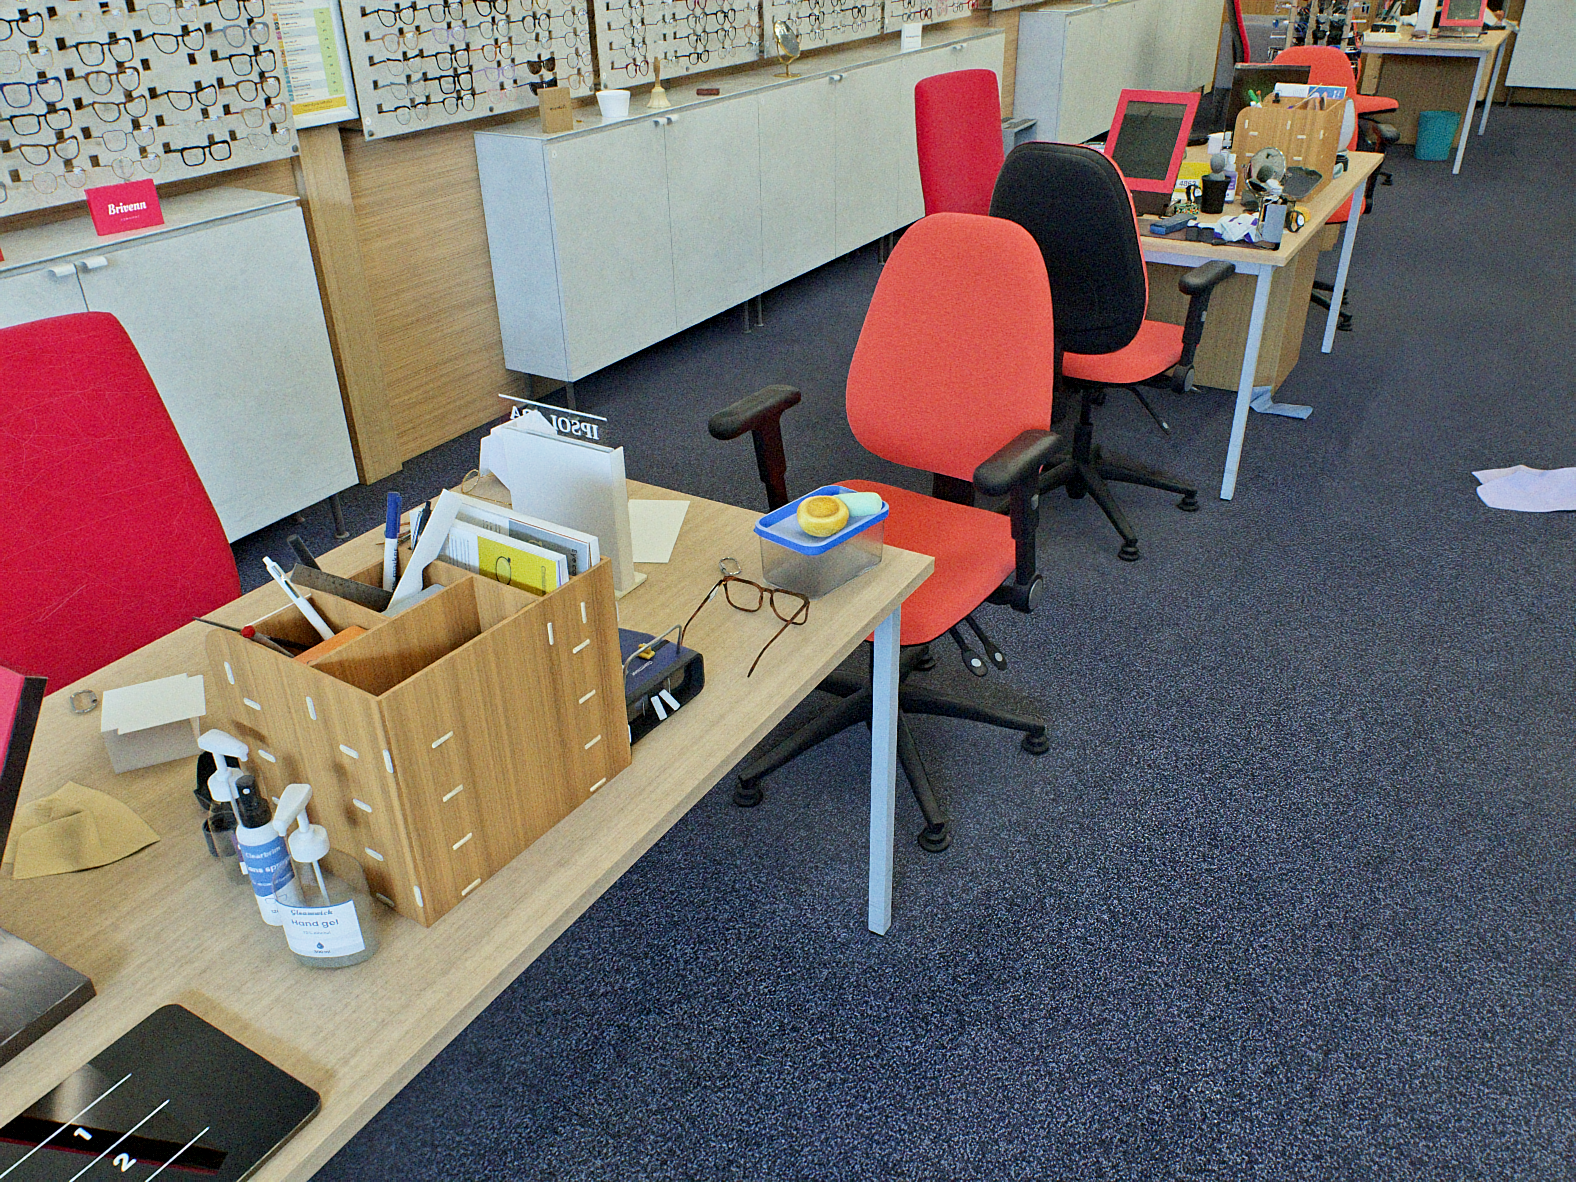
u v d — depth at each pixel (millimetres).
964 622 3049
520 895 1208
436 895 1169
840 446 4024
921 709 2545
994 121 4260
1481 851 2302
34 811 1316
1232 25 8011
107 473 1966
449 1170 1761
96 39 2729
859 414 2527
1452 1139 1778
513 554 1230
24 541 1875
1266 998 2008
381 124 3433
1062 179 2854
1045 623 3038
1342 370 4570
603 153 3979
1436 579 3197
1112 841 2343
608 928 2167
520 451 1696
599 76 4239
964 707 2543
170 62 2883
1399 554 3319
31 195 2693
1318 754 2566
